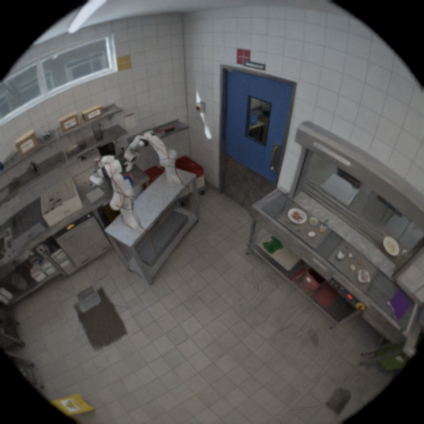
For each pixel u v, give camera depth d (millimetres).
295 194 2420
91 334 2126
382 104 1111
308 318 2282
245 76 2092
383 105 1108
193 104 3011
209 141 3207
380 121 1206
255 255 2935
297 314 2334
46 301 2339
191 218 3195
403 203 1199
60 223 2160
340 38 1028
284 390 1698
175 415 1531
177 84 2788
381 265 1761
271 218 2200
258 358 2004
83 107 2130
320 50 1243
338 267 1799
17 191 1826
